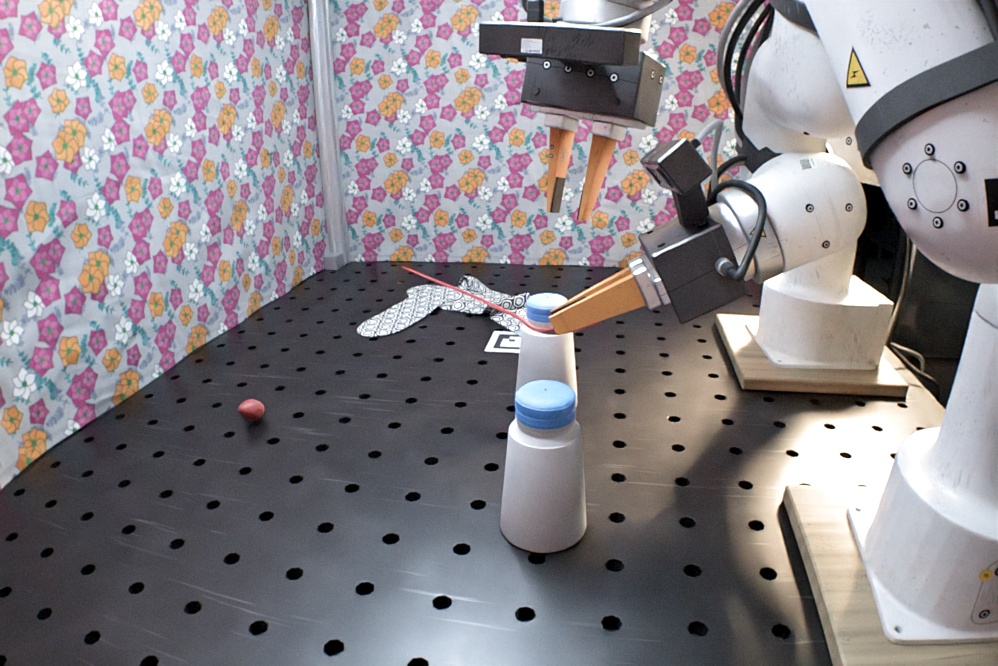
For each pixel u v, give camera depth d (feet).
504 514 1.267
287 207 3.090
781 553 1.153
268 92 2.769
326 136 3.301
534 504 1.189
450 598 1.118
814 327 1.845
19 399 1.518
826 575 1.012
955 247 0.564
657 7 1.282
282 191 3.019
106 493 1.431
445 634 1.028
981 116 0.482
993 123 0.473
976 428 0.779
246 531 1.310
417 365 2.169
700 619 1.015
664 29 2.734
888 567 0.919
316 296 3.024
